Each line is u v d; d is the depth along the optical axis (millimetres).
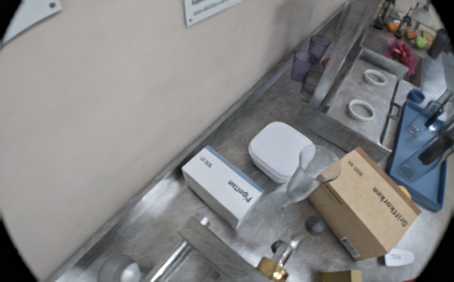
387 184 423
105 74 257
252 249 452
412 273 404
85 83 241
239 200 423
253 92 675
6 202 214
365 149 565
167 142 456
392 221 374
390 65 808
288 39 736
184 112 449
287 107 722
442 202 485
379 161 557
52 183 267
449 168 1603
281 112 707
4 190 207
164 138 439
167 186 523
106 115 291
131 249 440
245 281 241
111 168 355
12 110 184
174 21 302
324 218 484
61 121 239
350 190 414
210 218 491
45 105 213
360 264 430
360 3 364
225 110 617
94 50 229
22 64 173
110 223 416
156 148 435
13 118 188
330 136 620
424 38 1101
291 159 514
